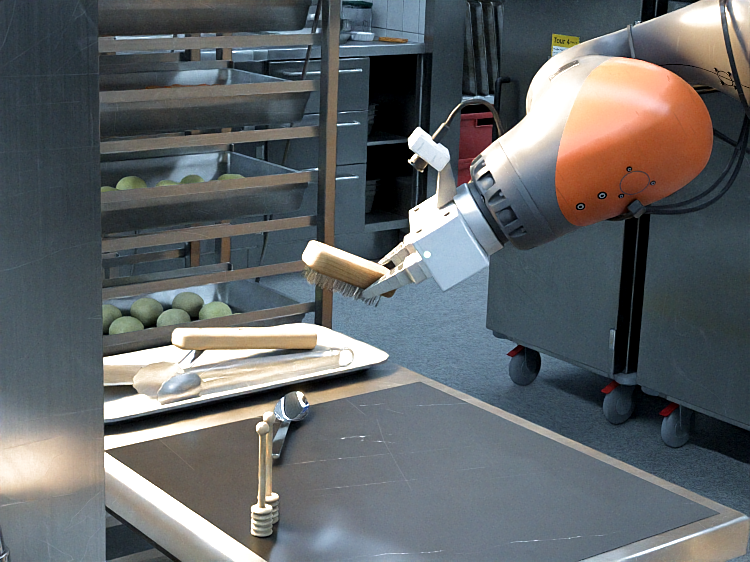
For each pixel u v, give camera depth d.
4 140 0.841
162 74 2.738
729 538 1.422
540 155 1.240
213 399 1.670
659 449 4.000
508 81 4.199
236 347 1.827
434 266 1.257
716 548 1.412
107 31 2.332
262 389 1.711
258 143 5.380
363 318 5.156
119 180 2.727
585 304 4.074
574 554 1.336
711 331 3.721
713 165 3.647
